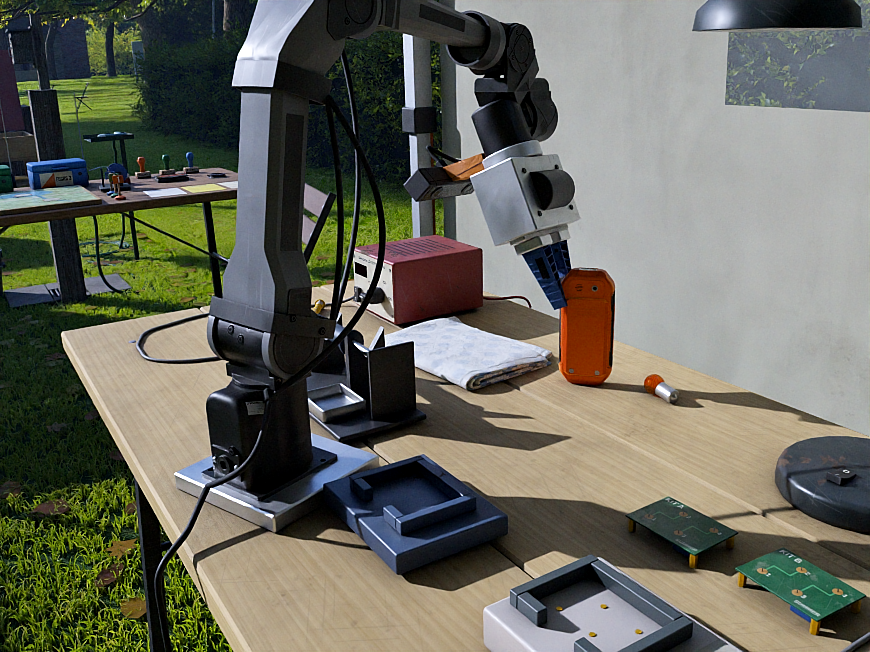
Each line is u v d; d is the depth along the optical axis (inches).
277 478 28.14
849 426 38.79
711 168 43.22
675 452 30.87
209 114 464.57
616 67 47.32
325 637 21.44
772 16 18.08
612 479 29.07
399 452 31.57
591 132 50.16
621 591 20.42
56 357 130.50
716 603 22.26
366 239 210.54
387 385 33.43
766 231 41.11
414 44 61.97
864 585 22.70
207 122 475.95
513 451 31.38
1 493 88.63
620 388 36.95
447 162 64.67
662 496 27.83
